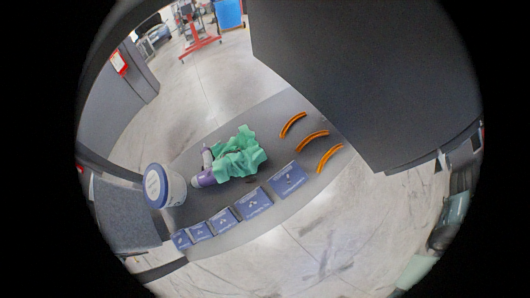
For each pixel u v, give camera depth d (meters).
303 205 0.445
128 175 0.241
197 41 1.233
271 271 0.365
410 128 0.098
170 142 0.741
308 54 0.198
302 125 0.625
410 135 0.101
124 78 0.461
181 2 0.617
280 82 1.020
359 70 0.135
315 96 0.257
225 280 0.281
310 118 0.646
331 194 0.607
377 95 0.130
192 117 0.852
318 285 0.273
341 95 0.193
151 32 2.051
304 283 0.298
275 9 0.171
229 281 0.282
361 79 0.141
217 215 0.367
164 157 0.677
